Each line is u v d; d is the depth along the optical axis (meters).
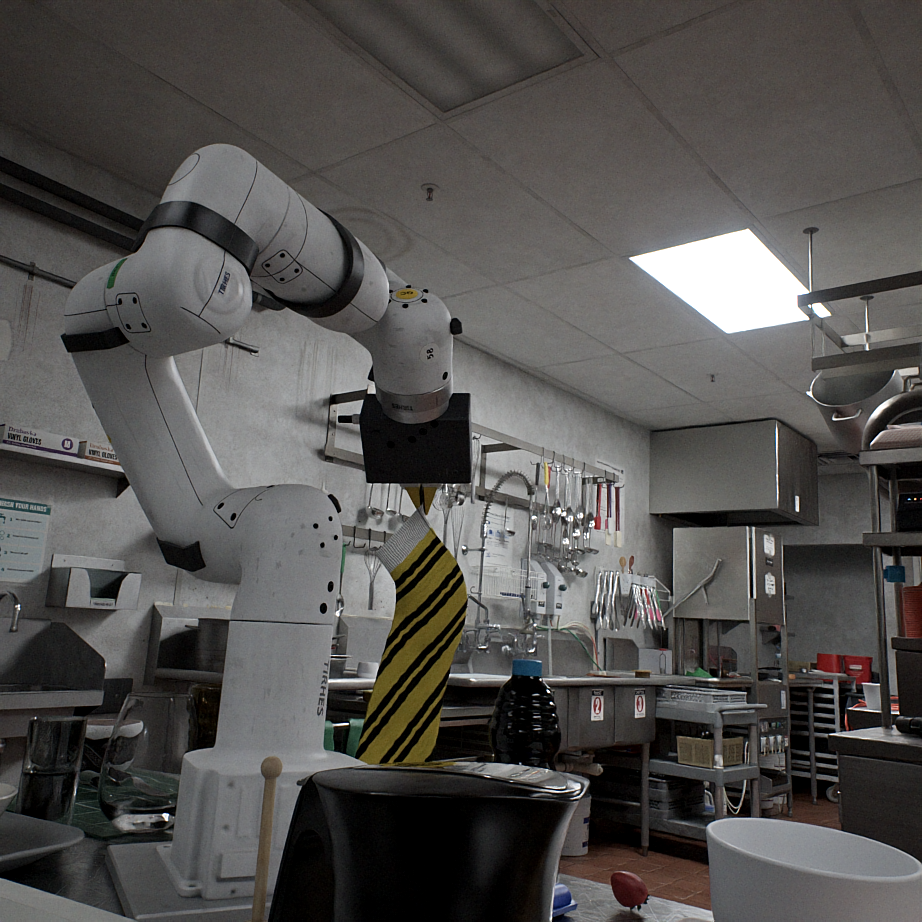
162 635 3.406
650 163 3.179
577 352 5.256
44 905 0.262
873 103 2.799
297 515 0.689
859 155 3.082
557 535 5.835
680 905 0.679
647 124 2.949
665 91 2.775
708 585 6.461
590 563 6.145
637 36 2.539
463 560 5.020
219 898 0.591
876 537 2.750
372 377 0.882
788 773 6.496
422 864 0.238
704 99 2.807
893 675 7.779
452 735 4.236
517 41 2.585
